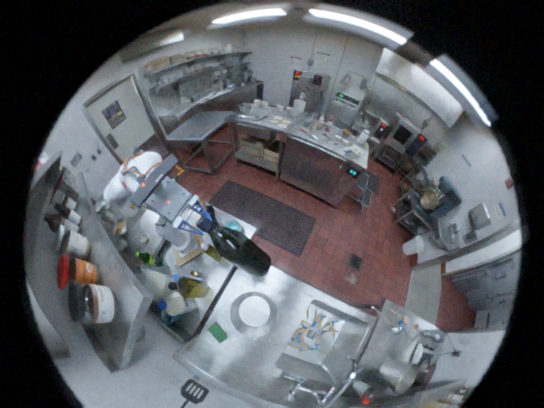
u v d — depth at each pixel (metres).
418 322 0.687
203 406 0.240
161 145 2.084
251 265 0.395
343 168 1.305
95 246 0.252
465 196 0.776
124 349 0.178
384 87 1.207
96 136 0.644
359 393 0.456
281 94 2.587
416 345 0.620
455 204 0.948
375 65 0.834
